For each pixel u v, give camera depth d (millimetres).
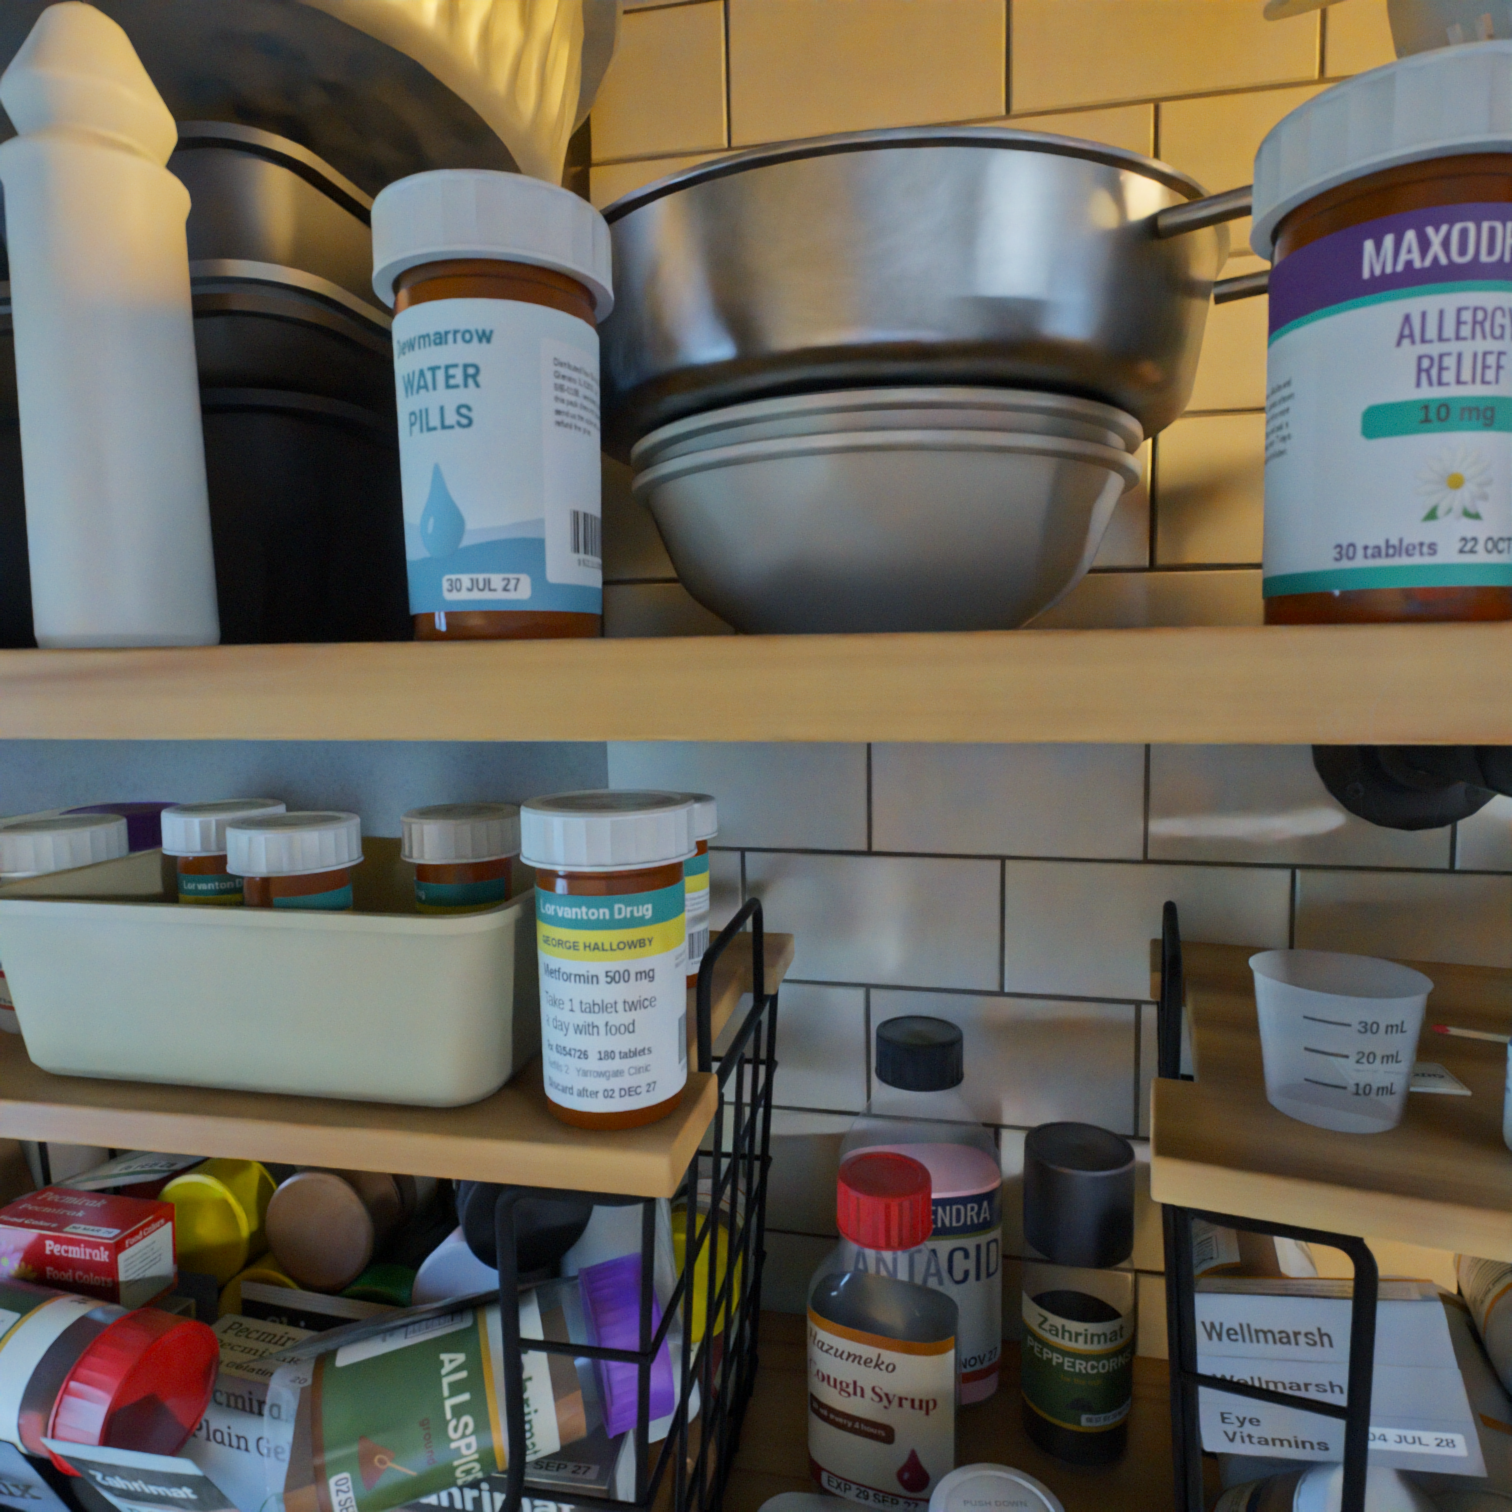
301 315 256
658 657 177
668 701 177
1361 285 158
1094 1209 384
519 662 182
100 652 201
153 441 213
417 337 189
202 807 340
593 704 180
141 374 211
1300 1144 249
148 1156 413
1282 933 438
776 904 484
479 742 509
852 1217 360
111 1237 350
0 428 278
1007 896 460
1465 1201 222
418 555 195
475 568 190
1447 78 147
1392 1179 232
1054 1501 296
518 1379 267
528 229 184
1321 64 404
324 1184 370
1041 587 293
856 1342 361
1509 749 322
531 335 188
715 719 176
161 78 261
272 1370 337
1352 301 159
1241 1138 252
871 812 471
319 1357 281
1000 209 230
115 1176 396
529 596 193
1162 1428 419
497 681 183
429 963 260
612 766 493
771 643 172
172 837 326
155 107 213
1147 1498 384
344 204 299
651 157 462
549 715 182
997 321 237
